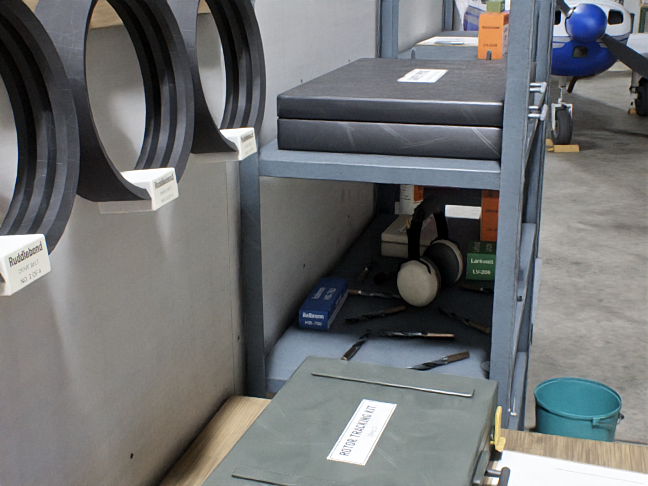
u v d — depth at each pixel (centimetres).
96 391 108.6
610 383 359.3
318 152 152.4
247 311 156.1
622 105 1054.0
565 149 795.7
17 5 72.8
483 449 123.9
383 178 142.9
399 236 222.1
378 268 216.1
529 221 253.1
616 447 135.8
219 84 139.4
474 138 144.6
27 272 71.9
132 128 112.6
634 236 551.3
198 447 136.6
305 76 184.5
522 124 134.1
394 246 223.2
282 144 153.8
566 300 447.8
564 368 372.8
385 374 137.6
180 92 103.5
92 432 108.4
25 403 94.0
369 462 113.3
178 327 131.1
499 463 130.7
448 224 252.1
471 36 339.5
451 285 204.4
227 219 147.2
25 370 93.6
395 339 175.3
